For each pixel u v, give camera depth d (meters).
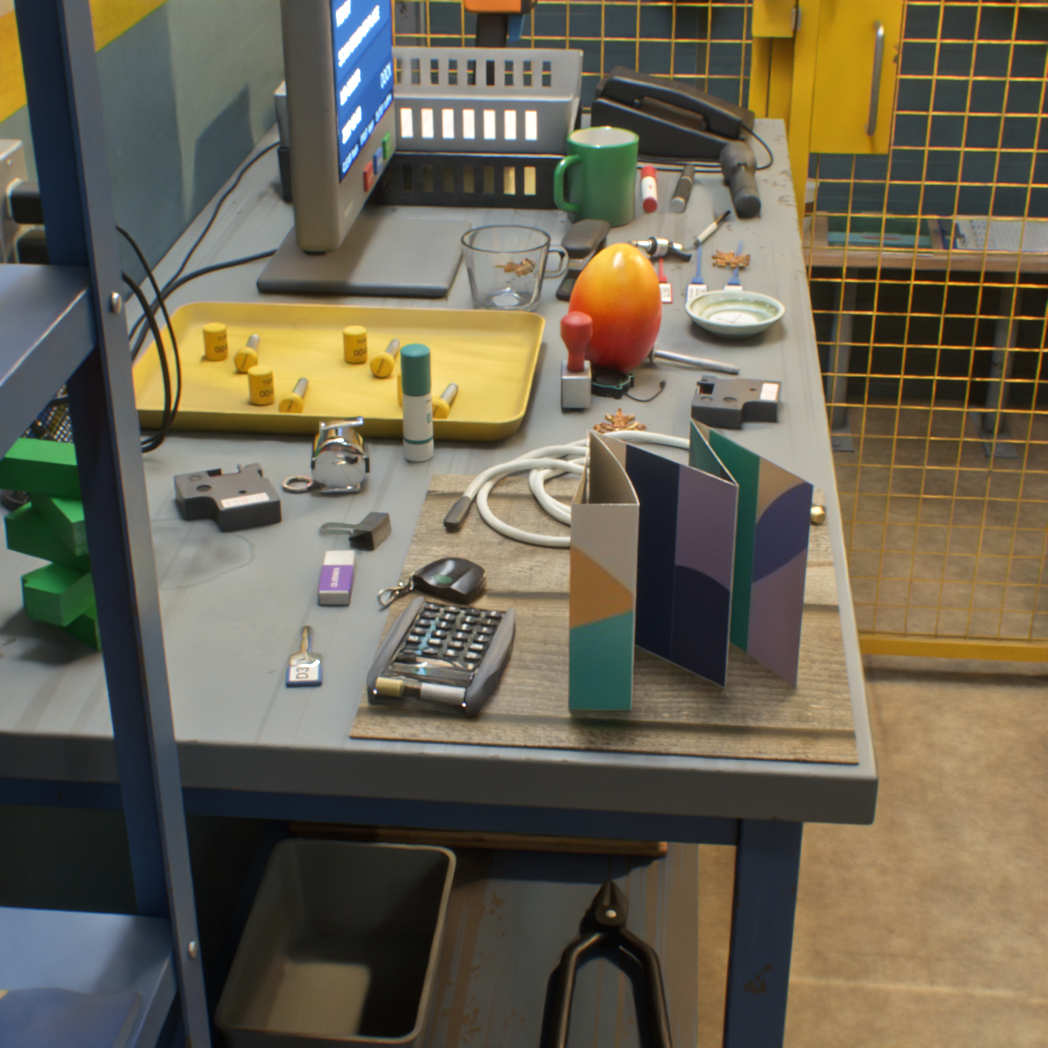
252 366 1.606
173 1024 1.071
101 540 0.912
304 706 1.130
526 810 1.144
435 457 1.459
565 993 1.903
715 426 1.510
